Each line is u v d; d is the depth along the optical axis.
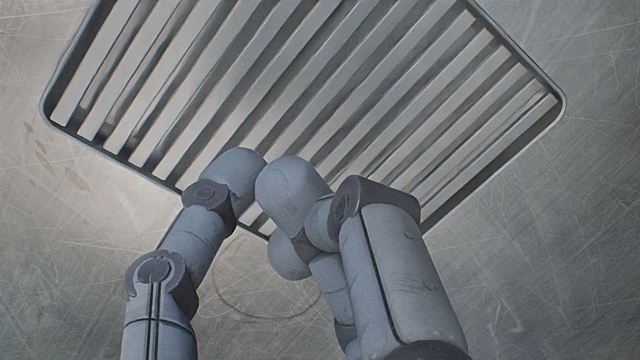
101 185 0.241
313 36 0.205
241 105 0.204
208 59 0.191
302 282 0.294
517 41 0.217
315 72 0.199
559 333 0.349
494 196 0.268
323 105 0.208
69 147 0.228
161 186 0.223
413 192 0.239
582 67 0.227
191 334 0.126
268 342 0.324
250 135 0.213
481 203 0.270
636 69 0.230
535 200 0.273
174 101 0.200
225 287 0.291
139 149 0.212
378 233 0.103
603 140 0.253
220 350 0.325
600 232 0.293
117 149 0.211
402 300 0.086
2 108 0.213
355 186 0.116
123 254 0.269
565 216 0.282
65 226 0.254
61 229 0.255
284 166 0.142
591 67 0.228
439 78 0.205
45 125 0.220
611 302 0.334
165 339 0.119
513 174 0.261
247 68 0.195
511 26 0.213
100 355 0.317
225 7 0.195
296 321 0.314
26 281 0.274
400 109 0.229
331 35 0.191
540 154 0.255
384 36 0.192
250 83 0.215
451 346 0.079
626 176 0.269
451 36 0.195
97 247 0.264
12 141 0.223
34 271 0.270
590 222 0.287
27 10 0.191
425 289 0.089
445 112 0.215
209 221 0.152
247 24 0.200
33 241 0.258
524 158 0.255
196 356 0.124
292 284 0.294
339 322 0.153
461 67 0.203
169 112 0.203
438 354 0.076
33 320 0.293
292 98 0.204
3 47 0.198
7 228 0.251
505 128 0.240
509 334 0.344
